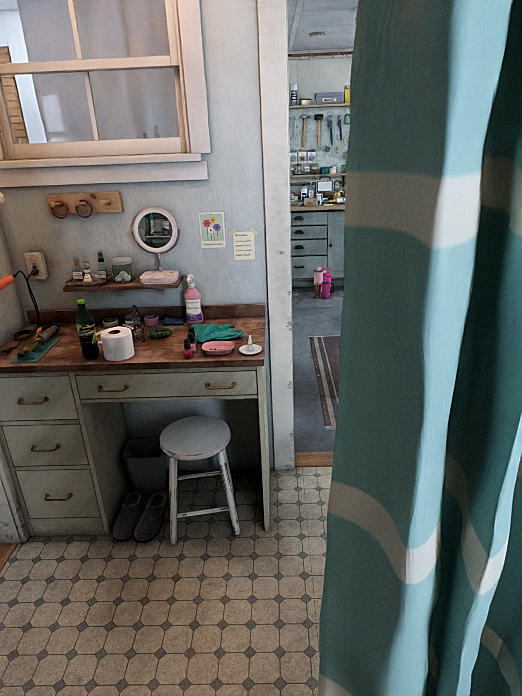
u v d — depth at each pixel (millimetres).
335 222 5096
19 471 2008
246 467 2524
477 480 383
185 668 1590
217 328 2025
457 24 217
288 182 1932
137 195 1980
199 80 1793
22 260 2096
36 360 1817
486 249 364
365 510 418
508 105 313
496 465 336
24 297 2164
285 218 1989
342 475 420
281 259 2058
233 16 1726
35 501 2071
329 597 483
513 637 534
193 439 2007
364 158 305
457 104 232
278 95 1808
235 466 2523
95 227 2034
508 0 231
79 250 2075
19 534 2102
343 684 513
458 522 441
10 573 1969
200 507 2277
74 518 2107
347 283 350
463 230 266
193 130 1862
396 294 317
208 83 1813
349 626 470
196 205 1992
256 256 2075
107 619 1763
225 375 1813
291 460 2478
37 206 2003
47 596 1862
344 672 505
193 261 2087
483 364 383
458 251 266
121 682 1556
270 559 1984
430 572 377
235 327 2062
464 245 269
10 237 2056
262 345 1876
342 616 476
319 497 2309
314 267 5288
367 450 391
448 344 293
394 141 283
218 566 1961
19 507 2075
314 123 5235
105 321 2129
